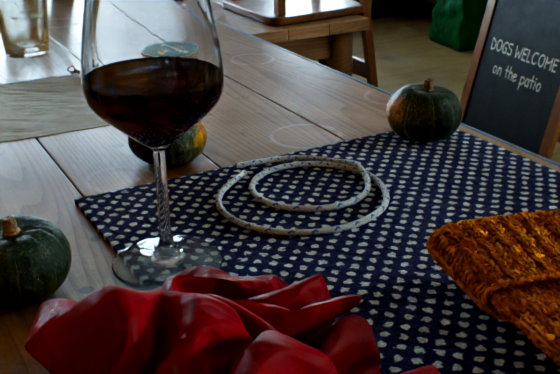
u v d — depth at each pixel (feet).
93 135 2.770
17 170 2.485
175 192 2.280
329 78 3.362
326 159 2.451
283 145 2.646
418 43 18.297
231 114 2.951
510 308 1.524
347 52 9.368
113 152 2.616
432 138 2.561
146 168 2.484
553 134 9.288
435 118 2.520
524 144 9.762
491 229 1.689
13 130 2.821
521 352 1.550
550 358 1.445
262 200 2.188
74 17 4.616
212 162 2.523
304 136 2.721
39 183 2.388
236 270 1.863
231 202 2.210
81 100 3.135
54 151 2.635
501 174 2.354
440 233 1.697
